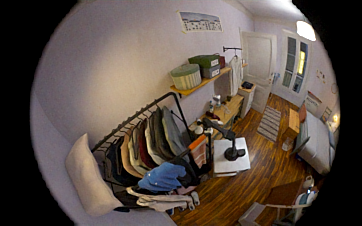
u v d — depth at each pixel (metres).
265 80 1.458
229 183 1.178
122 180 0.459
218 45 1.036
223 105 1.543
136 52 0.567
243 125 1.969
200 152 0.613
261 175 1.019
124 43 0.462
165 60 0.761
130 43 0.493
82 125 0.472
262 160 1.216
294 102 1.615
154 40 0.595
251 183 1.006
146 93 0.808
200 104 1.381
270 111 1.929
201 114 1.517
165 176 0.451
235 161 0.929
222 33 0.956
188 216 0.872
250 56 1.434
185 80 0.718
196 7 0.541
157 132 0.588
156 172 0.425
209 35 0.868
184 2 0.447
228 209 0.805
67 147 0.307
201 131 1.195
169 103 1.028
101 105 0.566
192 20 0.641
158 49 0.664
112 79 0.550
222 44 1.069
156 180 0.419
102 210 0.143
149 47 0.608
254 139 1.610
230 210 0.777
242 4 0.577
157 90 0.866
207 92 1.356
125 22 0.349
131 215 0.450
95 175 0.289
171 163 0.459
